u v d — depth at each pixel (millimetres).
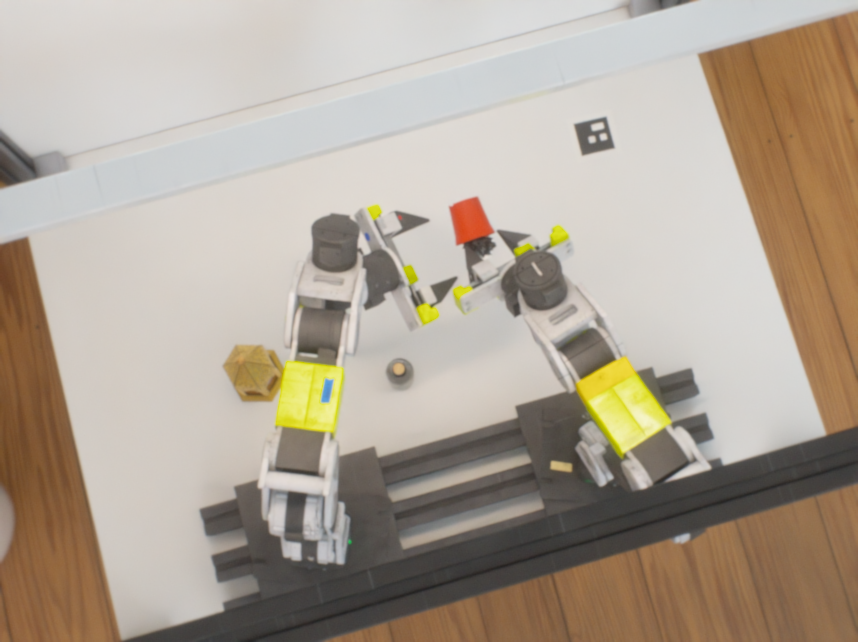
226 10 1617
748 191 2728
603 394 1476
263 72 1840
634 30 983
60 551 2581
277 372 1831
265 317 1894
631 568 2580
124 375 1877
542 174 1937
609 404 1470
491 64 977
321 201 1928
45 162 1900
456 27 1881
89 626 2554
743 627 2560
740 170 2736
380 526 1784
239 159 962
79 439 1860
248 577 1824
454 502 1812
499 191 1932
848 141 2749
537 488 1809
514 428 1825
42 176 1896
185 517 1839
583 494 1793
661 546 2589
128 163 961
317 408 1433
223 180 969
